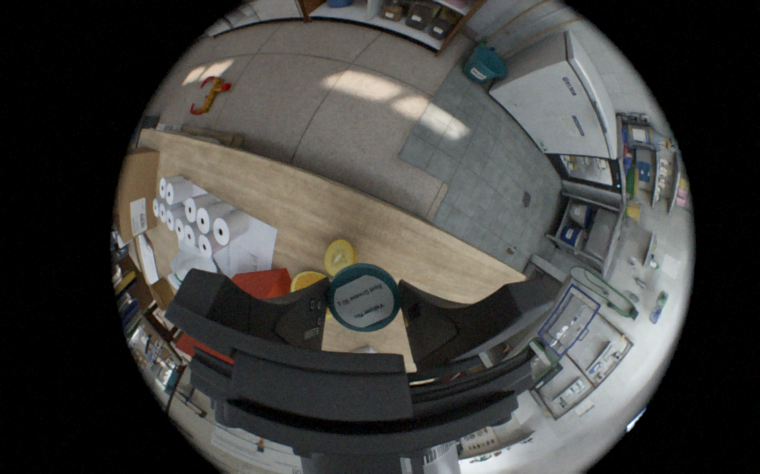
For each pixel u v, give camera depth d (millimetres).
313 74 607
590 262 1033
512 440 757
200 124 385
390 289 123
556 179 1298
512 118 974
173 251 139
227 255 202
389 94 800
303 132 786
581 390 543
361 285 118
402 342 363
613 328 575
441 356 66
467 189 1152
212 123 455
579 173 1026
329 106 755
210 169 137
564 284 1086
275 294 190
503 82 654
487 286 350
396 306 126
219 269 204
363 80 719
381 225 252
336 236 244
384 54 637
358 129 867
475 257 310
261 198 193
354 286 117
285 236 225
